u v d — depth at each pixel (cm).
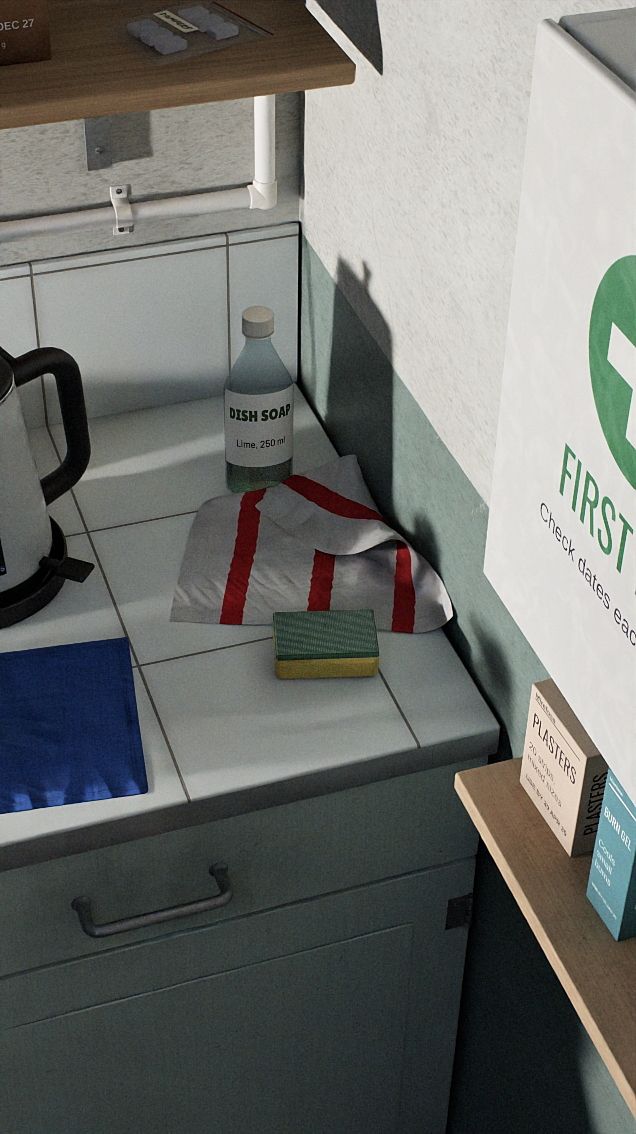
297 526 165.7
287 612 152.4
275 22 148.8
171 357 179.3
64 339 173.8
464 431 142.2
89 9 150.5
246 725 145.7
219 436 178.6
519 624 103.9
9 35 139.4
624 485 86.4
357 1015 166.6
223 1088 166.9
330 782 143.3
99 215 165.8
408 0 135.4
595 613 92.8
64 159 163.1
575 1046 145.4
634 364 82.7
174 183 168.4
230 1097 168.2
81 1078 158.4
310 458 175.8
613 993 106.0
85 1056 156.5
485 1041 169.5
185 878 146.4
